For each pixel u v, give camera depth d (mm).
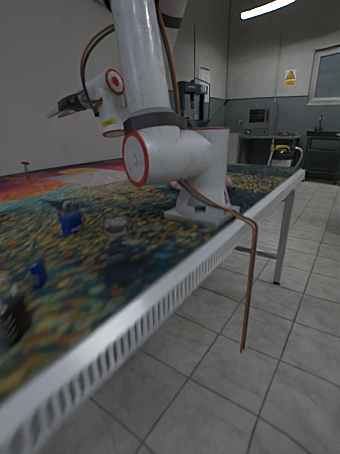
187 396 1001
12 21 1278
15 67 1306
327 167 4842
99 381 292
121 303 357
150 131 509
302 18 4368
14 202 855
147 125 507
